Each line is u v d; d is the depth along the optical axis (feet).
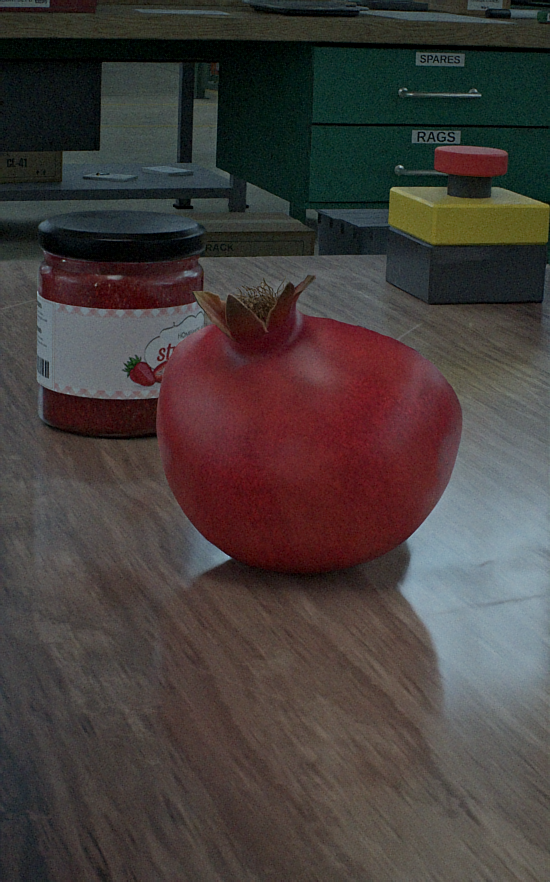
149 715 1.581
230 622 1.799
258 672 1.683
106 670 1.672
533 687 1.672
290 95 10.814
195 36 10.076
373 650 1.744
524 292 3.381
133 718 1.574
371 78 10.547
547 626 1.821
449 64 10.665
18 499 2.146
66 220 2.421
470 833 1.394
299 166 10.721
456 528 2.107
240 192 19.989
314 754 1.520
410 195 3.397
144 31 9.983
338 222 14.543
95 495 2.173
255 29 10.167
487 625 1.818
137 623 1.787
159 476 2.256
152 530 2.058
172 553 1.987
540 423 2.569
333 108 10.527
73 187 19.561
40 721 1.559
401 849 1.366
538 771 1.503
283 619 1.813
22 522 2.066
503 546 2.052
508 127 11.523
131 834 1.372
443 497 2.219
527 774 1.497
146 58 12.059
